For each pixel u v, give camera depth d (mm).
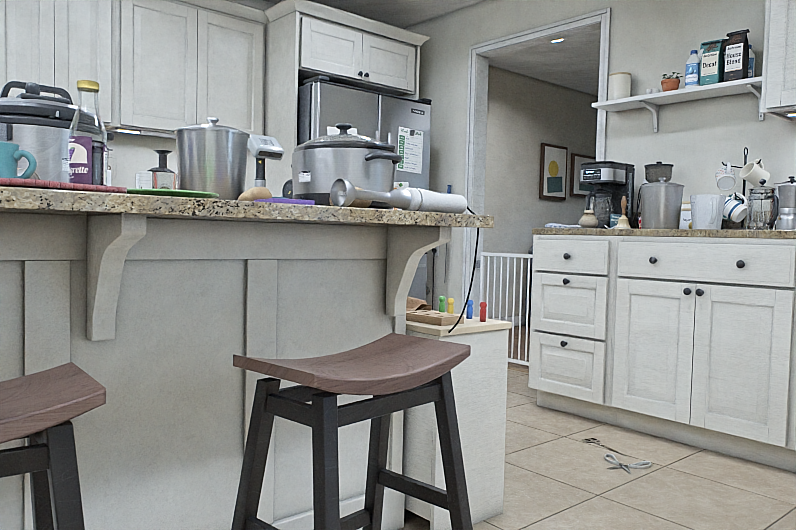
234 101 3998
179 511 1481
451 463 1337
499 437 2006
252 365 1163
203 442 1510
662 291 2754
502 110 6122
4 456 868
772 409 2437
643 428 2929
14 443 1257
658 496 2200
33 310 1255
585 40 5159
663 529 1948
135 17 3596
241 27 4002
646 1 3494
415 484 1425
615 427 3003
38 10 3289
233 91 3990
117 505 1390
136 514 1417
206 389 1508
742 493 2247
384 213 1427
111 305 1301
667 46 3409
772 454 2528
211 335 1509
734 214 2886
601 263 2970
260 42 4091
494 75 6024
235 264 1540
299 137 3945
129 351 1389
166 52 3711
